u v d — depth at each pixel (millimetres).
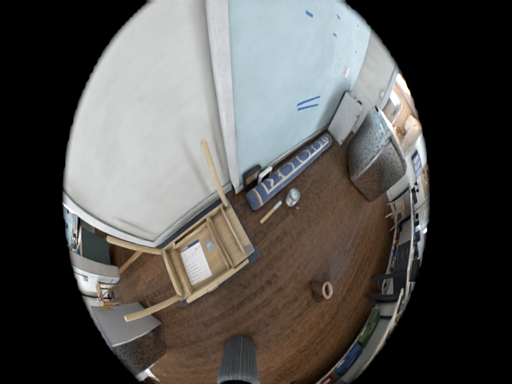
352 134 1660
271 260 977
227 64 305
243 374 294
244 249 984
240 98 469
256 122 653
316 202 1156
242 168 938
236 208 1134
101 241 628
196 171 746
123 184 374
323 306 778
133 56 95
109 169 259
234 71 350
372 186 957
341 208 1130
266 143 889
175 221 969
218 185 755
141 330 360
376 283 693
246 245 995
